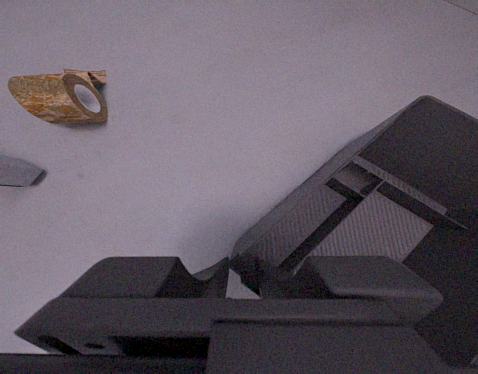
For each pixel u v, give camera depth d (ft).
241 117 0.675
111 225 0.618
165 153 0.653
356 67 0.707
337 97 0.690
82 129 0.661
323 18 0.734
